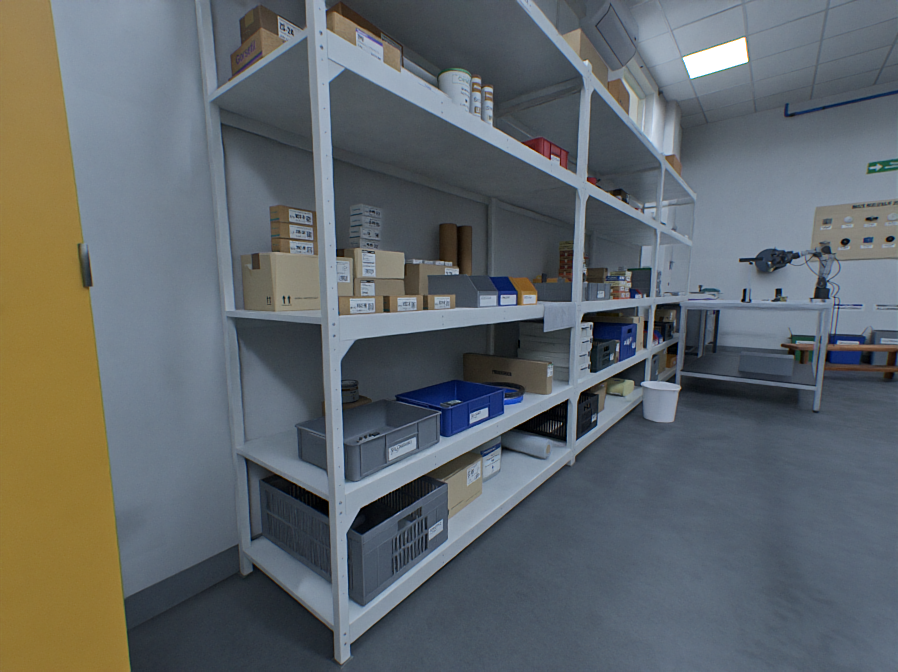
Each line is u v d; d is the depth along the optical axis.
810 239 5.856
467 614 1.258
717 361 4.403
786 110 5.820
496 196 2.421
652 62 4.731
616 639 1.172
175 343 1.247
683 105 5.830
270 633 1.194
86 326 0.693
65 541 0.696
